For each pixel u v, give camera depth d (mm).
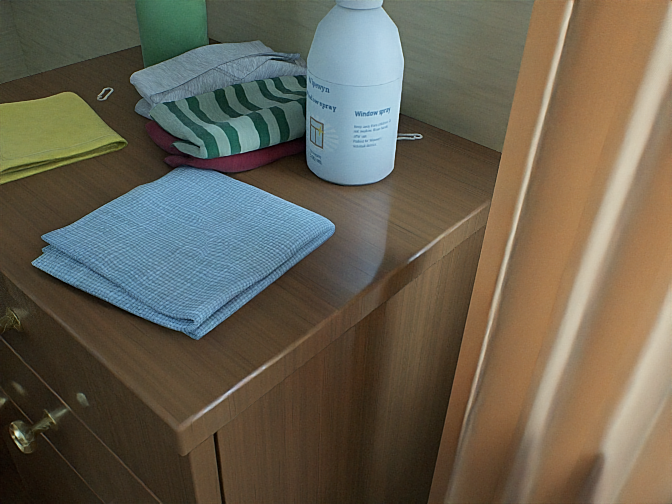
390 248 443
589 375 382
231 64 593
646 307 370
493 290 454
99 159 526
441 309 550
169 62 588
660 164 292
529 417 488
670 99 273
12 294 419
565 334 429
